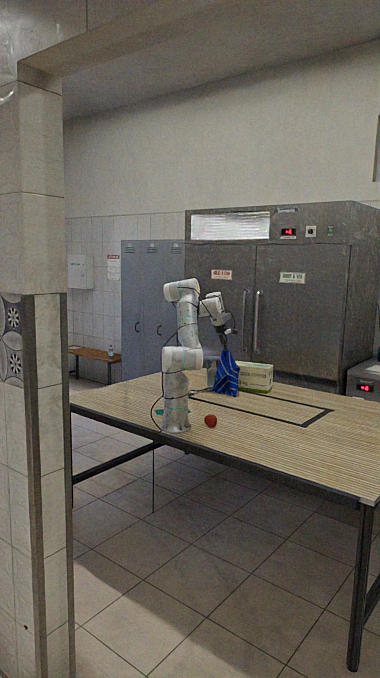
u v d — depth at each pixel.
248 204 4.453
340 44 3.687
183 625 2.106
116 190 5.509
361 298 3.467
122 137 5.346
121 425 2.513
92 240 5.876
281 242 3.420
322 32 3.500
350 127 3.793
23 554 1.626
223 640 2.028
